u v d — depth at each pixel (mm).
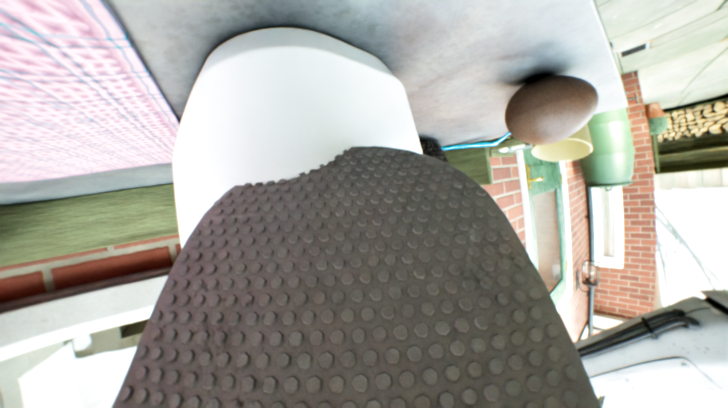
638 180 2020
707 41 1426
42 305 270
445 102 225
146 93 110
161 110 134
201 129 87
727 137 3162
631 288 2162
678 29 1233
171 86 116
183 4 67
